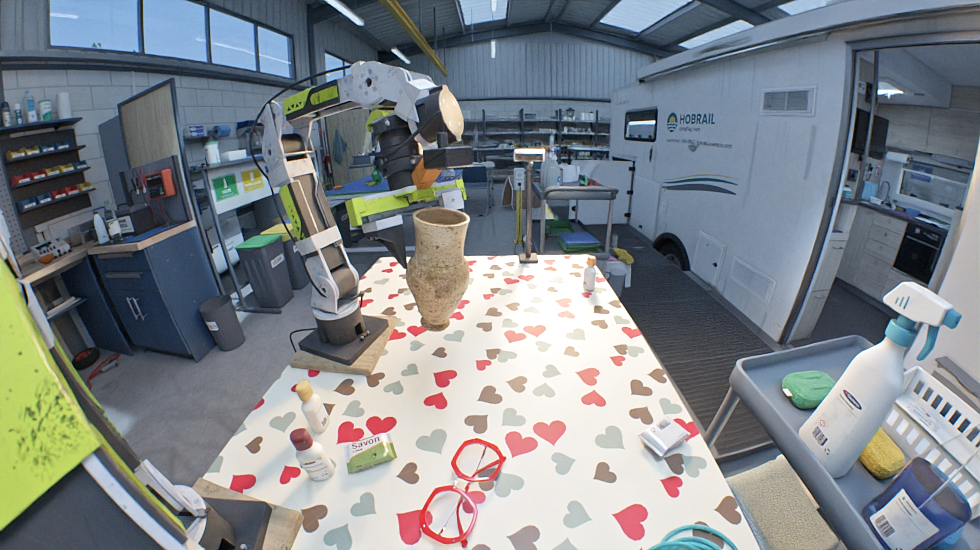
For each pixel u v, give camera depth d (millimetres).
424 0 5887
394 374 531
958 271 495
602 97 9290
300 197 467
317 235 491
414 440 402
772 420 329
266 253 2092
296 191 460
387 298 794
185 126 2544
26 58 694
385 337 609
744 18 4462
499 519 295
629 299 2308
